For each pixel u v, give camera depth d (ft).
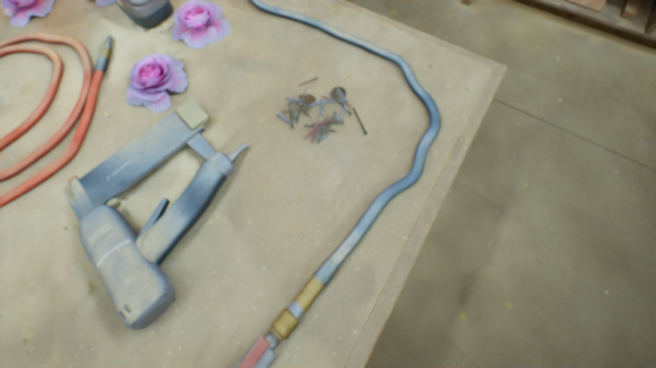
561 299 3.822
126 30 2.460
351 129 1.948
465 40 5.636
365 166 1.837
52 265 1.715
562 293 3.848
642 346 3.572
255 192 1.815
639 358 3.527
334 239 1.672
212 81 2.185
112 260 1.521
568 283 3.890
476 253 4.109
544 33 5.580
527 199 4.361
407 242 1.642
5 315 1.621
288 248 1.668
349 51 2.216
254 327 1.520
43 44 2.457
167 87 2.069
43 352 1.536
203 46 2.323
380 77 2.102
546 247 4.083
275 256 1.655
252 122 2.019
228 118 2.045
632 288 3.820
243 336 1.507
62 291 1.653
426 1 6.113
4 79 2.327
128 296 1.432
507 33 5.638
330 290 1.567
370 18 2.341
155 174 1.908
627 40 5.393
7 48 2.401
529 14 5.792
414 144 1.876
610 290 3.827
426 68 2.107
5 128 2.134
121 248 1.550
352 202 1.751
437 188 1.753
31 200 1.890
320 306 1.540
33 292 1.661
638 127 4.703
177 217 1.649
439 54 2.150
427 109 1.948
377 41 2.237
